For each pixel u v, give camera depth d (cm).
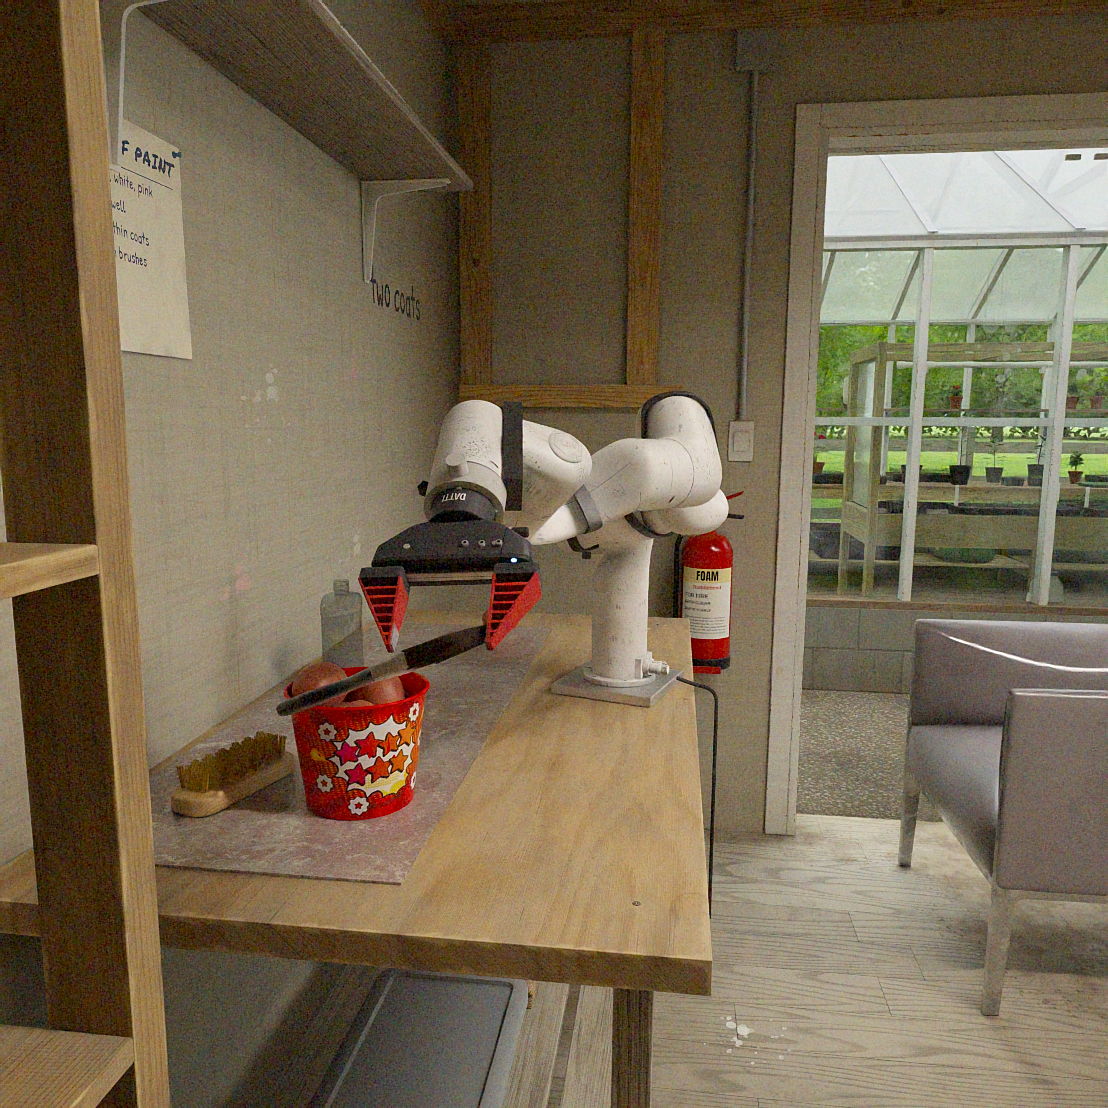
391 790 103.6
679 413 108.1
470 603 279.5
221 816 103.6
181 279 123.2
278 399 154.8
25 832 96.3
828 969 208.3
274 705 143.7
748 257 250.5
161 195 118.0
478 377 264.9
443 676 160.4
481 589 278.3
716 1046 182.4
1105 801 181.2
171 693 123.9
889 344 408.5
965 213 403.7
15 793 94.7
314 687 103.9
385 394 211.6
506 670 164.5
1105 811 181.5
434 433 255.5
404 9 218.3
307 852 95.1
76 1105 55.5
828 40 242.5
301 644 167.1
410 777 106.2
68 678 57.9
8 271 54.4
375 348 203.7
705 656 254.4
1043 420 396.9
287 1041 165.5
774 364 256.8
